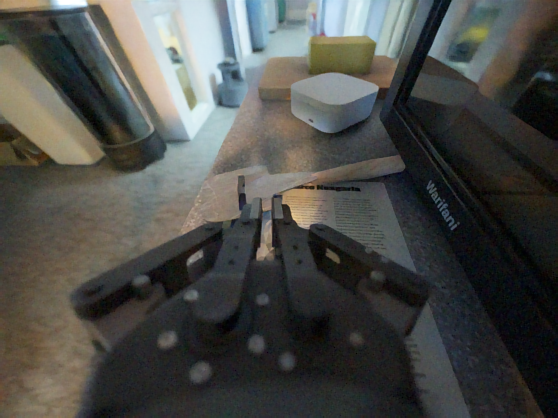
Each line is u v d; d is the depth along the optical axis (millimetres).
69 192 1517
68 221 1330
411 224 180
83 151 1643
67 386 783
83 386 782
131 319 62
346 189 212
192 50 1934
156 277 75
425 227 178
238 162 248
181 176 1611
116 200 1449
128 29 1318
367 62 380
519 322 96
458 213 134
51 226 1306
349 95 267
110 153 1514
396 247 165
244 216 126
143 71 1509
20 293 1025
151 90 1614
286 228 105
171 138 1959
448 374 112
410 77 206
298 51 4252
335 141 274
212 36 2369
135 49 1403
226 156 257
